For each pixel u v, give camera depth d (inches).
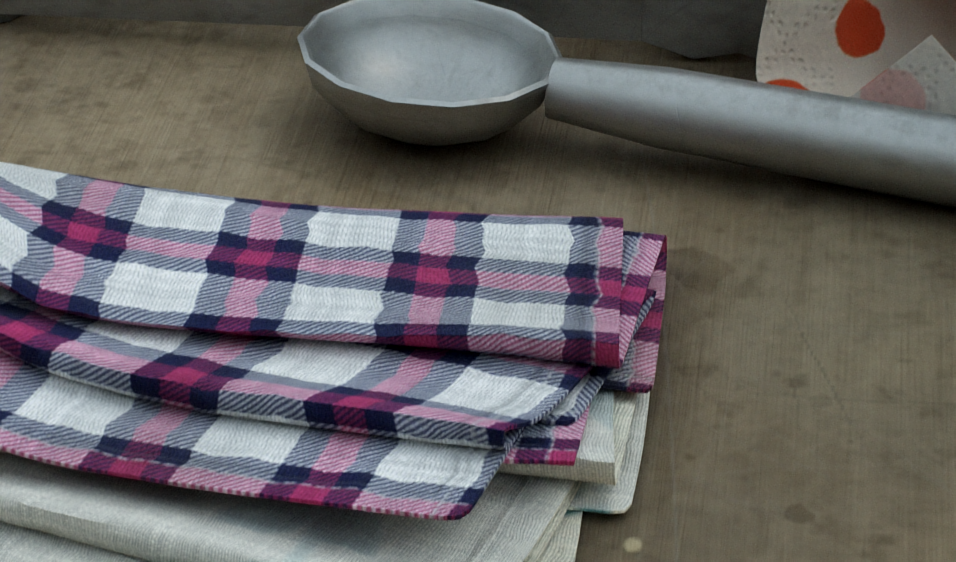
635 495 19.33
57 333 19.74
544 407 19.09
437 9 24.27
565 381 19.47
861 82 24.33
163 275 20.41
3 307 19.92
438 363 19.66
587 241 21.22
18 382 19.60
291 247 20.93
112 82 24.66
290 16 25.19
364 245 21.02
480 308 20.17
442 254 20.94
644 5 24.66
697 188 22.97
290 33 25.45
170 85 24.60
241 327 19.74
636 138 23.01
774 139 22.56
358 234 21.20
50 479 19.02
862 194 22.86
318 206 21.82
